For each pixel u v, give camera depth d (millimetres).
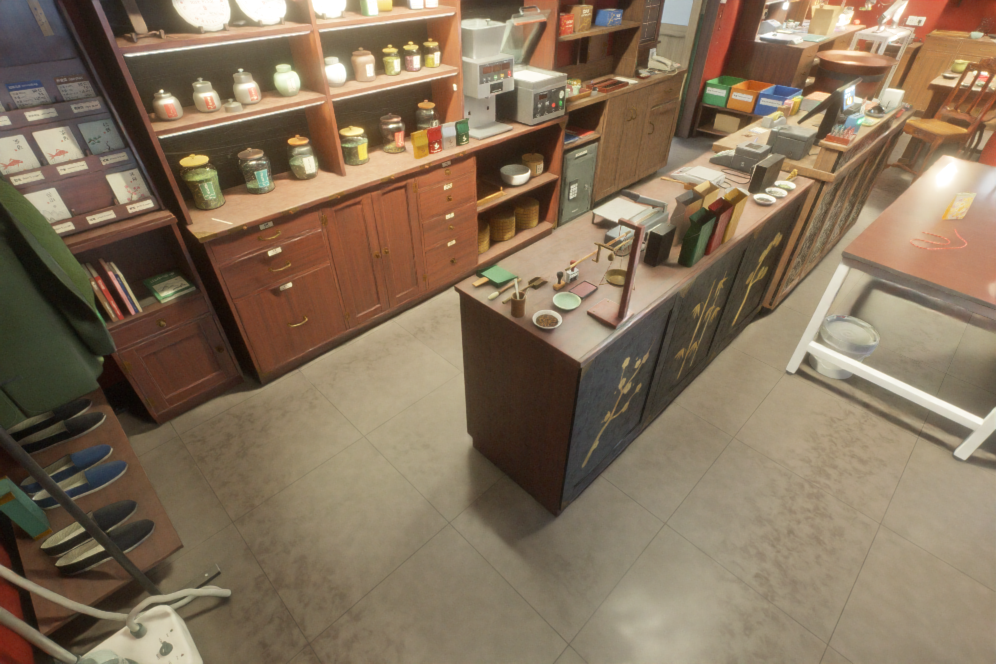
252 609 1708
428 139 2620
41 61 1703
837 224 3171
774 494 2062
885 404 2451
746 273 2305
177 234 1988
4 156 1679
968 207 2355
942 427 2341
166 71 1962
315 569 1814
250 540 1898
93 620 1679
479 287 1704
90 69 1746
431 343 2789
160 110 1878
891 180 4596
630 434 2141
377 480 2104
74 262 1508
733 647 1625
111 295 2138
